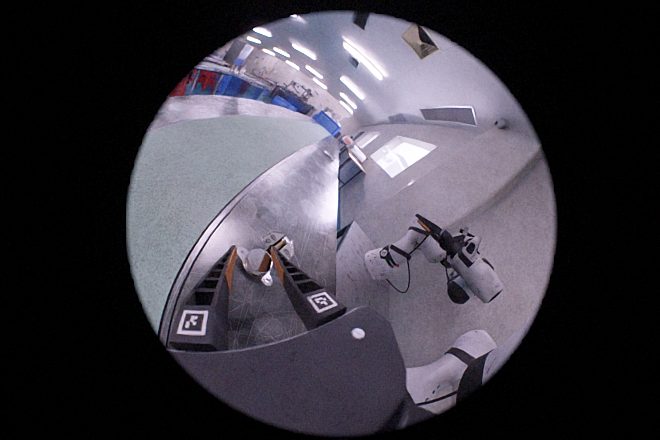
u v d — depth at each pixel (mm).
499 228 386
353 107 5014
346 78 2243
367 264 570
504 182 316
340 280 387
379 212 1226
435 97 837
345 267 446
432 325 475
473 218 564
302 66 2840
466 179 603
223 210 128
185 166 78
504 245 322
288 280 78
